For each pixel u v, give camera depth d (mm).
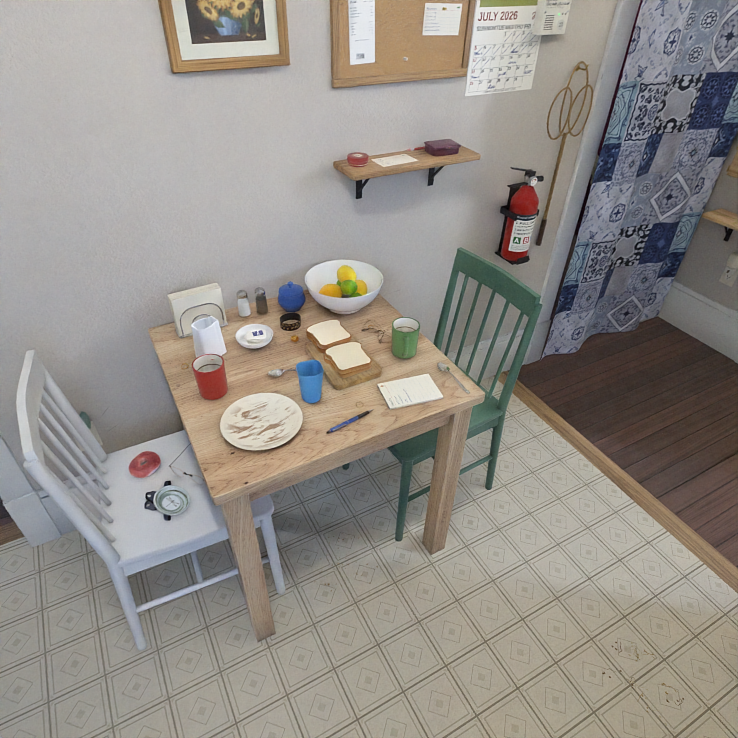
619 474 2162
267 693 1514
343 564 1832
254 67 1337
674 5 1787
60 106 1209
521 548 1893
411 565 1834
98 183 1335
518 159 1952
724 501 2072
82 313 1502
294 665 1573
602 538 1932
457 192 1902
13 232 1306
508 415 2428
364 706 1492
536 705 1502
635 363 2752
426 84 1608
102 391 1673
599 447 2283
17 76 1143
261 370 1464
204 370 1380
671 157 2284
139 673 1548
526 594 1759
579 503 2051
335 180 1645
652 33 1840
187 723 1452
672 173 2357
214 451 1229
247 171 1498
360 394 1394
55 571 1792
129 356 1649
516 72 1735
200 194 1471
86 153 1285
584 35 1781
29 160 1238
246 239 1614
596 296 2560
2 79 1134
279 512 1993
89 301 1492
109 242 1428
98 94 1230
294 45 1371
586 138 2029
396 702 1502
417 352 1542
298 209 1640
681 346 2877
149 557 1374
